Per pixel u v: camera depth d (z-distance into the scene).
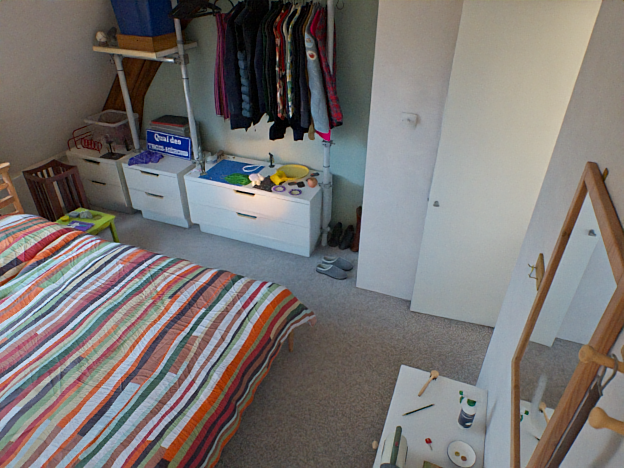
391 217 2.863
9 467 1.581
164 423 1.732
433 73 2.323
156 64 3.681
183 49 3.221
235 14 2.824
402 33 2.277
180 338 2.102
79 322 2.189
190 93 3.405
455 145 2.364
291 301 2.419
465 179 2.449
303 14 2.693
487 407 1.878
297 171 3.604
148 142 3.882
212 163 3.699
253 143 3.785
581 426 0.646
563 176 1.393
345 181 3.655
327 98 2.927
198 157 3.461
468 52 2.112
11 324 2.163
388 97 2.472
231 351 2.057
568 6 1.912
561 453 0.699
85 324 2.181
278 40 2.728
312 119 2.992
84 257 2.636
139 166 3.645
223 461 2.144
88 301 2.303
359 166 3.538
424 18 2.206
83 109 3.872
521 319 1.561
